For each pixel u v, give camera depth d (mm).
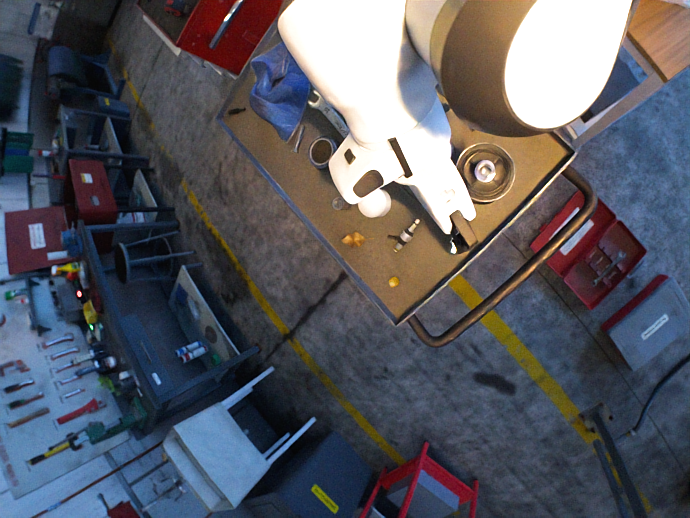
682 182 749
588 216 338
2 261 1211
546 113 101
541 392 1135
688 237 760
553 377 1105
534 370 1147
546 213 1063
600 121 606
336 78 164
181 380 1826
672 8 251
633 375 917
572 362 1060
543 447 1138
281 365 1870
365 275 547
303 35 140
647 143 806
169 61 2184
